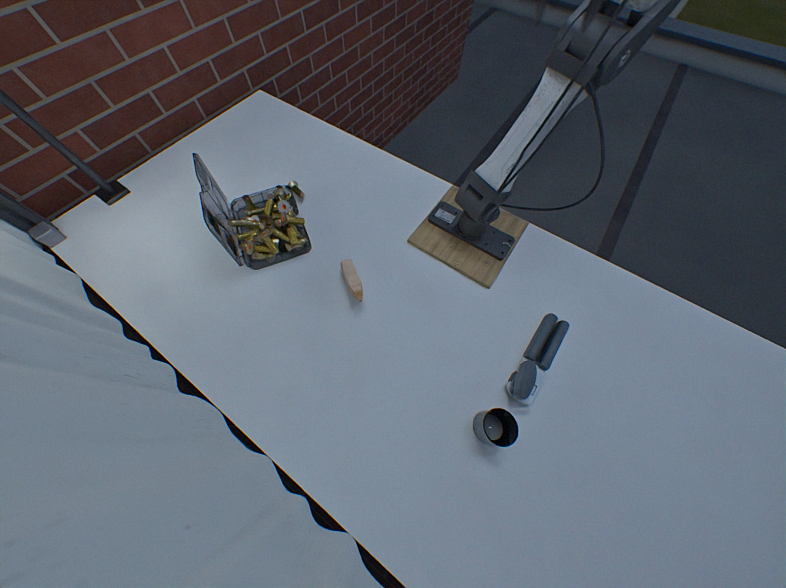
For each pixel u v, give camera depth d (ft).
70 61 2.087
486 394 1.721
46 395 0.813
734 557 1.392
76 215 2.313
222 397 1.701
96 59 2.187
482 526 1.438
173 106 2.752
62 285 1.835
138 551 0.636
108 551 0.584
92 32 2.101
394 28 4.705
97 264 2.108
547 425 1.647
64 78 2.106
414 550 1.394
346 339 1.867
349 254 2.165
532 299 2.008
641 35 1.211
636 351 1.847
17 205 1.992
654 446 1.604
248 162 2.607
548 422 1.655
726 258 5.163
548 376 1.772
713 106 7.237
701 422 1.661
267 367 1.782
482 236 2.163
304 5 3.284
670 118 7.000
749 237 5.380
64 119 2.213
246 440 1.949
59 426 0.777
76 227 2.259
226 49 2.869
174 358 1.802
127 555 0.611
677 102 7.302
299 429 1.628
